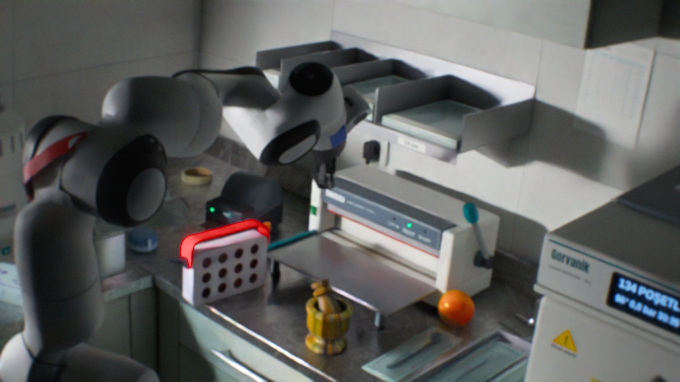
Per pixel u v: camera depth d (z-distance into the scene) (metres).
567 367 1.321
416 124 1.875
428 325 1.882
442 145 1.823
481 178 2.091
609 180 1.862
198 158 2.697
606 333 1.262
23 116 2.312
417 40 2.126
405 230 1.940
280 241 2.049
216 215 2.156
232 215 2.128
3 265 1.883
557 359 1.331
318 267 1.961
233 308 1.886
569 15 1.490
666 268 1.213
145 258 2.064
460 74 2.057
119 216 1.110
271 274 2.023
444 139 1.817
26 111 2.314
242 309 1.885
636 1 1.587
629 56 1.761
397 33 2.162
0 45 2.191
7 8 2.171
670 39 1.692
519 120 1.926
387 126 1.911
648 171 1.793
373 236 2.084
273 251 2.017
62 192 1.135
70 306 1.155
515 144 2.006
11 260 1.946
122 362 1.257
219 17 2.589
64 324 1.165
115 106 1.178
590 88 1.840
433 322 1.895
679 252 1.267
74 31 2.344
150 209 1.135
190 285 1.857
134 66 2.530
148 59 2.558
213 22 2.611
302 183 2.476
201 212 2.330
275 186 2.218
